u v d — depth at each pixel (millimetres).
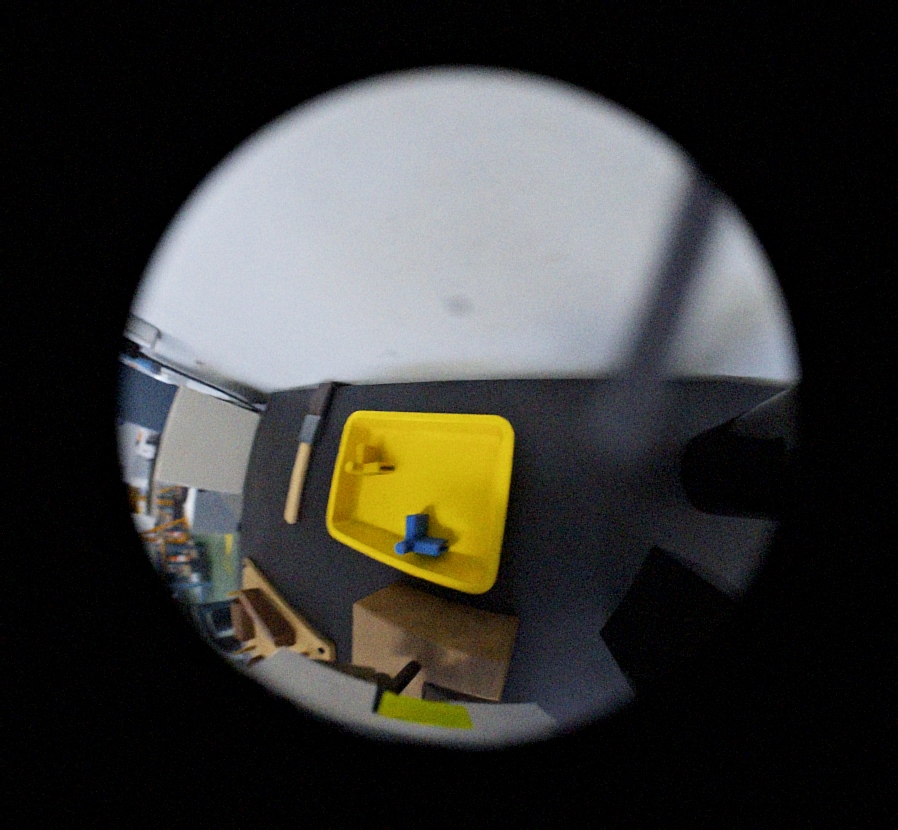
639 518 121
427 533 170
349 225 79
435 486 182
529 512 153
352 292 126
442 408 211
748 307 60
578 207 60
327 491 230
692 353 115
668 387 140
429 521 173
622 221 59
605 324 120
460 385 212
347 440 205
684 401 131
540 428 172
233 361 263
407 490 190
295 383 333
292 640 156
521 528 150
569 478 151
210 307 130
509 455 144
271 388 392
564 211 64
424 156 50
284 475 273
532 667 102
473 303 127
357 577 179
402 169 55
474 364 201
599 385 164
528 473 163
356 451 214
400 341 179
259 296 125
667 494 117
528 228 75
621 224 60
